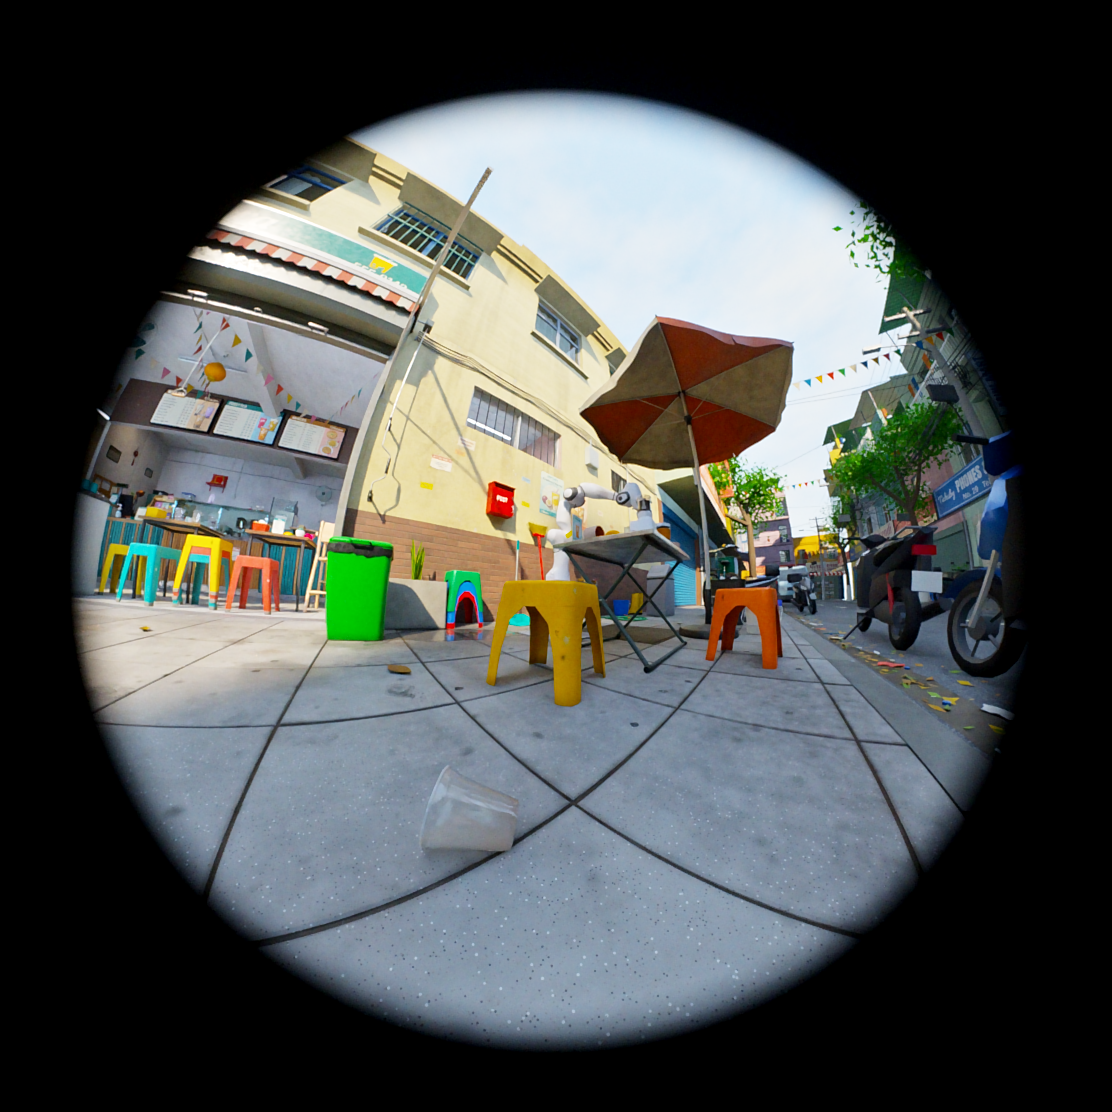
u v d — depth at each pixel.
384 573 1.099
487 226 1.865
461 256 1.975
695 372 1.497
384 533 1.702
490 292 2.410
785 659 0.804
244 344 1.040
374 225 1.138
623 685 0.703
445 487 2.082
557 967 0.060
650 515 0.969
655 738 0.395
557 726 0.456
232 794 0.110
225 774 0.126
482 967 0.056
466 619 2.119
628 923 0.091
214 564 0.965
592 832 0.196
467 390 2.232
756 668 0.746
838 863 0.076
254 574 2.138
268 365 1.563
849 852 0.079
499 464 2.514
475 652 1.067
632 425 2.213
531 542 2.779
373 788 0.218
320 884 0.079
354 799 0.190
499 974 0.053
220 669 0.350
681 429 2.242
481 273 2.282
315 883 0.078
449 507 2.108
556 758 0.345
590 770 0.313
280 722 0.280
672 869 0.137
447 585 1.882
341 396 2.529
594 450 3.675
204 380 1.134
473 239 2.045
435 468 2.012
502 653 1.091
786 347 0.953
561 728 0.448
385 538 1.707
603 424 2.161
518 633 1.721
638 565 4.640
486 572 2.354
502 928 0.088
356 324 1.244
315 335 1.097
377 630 1.063
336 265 0.876
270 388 1.821
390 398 1.682
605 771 0.310
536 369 2.995
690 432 1.795
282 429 2.417
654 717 0.482
